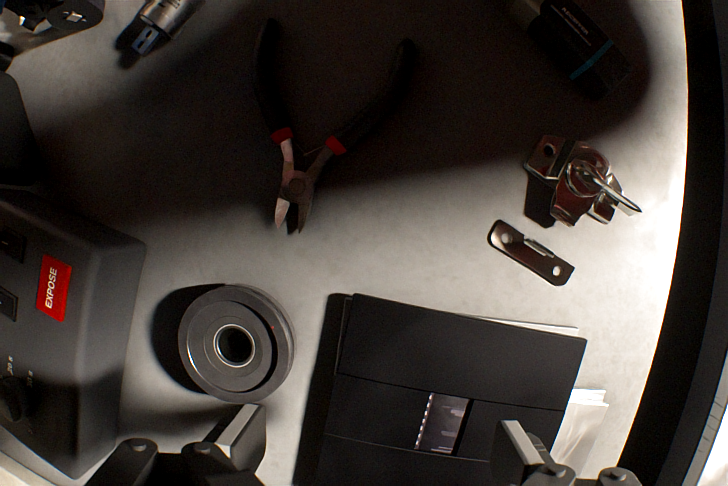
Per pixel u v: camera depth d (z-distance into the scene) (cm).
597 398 22.6
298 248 23.4
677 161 22.3
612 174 22.1
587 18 19.4
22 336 18.7
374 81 22.9
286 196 22.4
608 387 23.0
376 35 22.8
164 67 23.3
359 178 23.2
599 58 19.4
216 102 23.3
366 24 22.8
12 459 24.9
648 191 22.5
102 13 22.1
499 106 22.7
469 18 22.6
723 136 74.7
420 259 23.2
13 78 23.2
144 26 23.3
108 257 19.4
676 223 22.5
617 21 22.1
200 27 23.2
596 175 20.8
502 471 13.4
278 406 23.8
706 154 84.9
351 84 23.0
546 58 22.5
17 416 17.6
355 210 23.2
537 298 23.0
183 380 24.0
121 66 23.5
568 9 19.4
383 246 23.2
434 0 22.6
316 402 23.7
